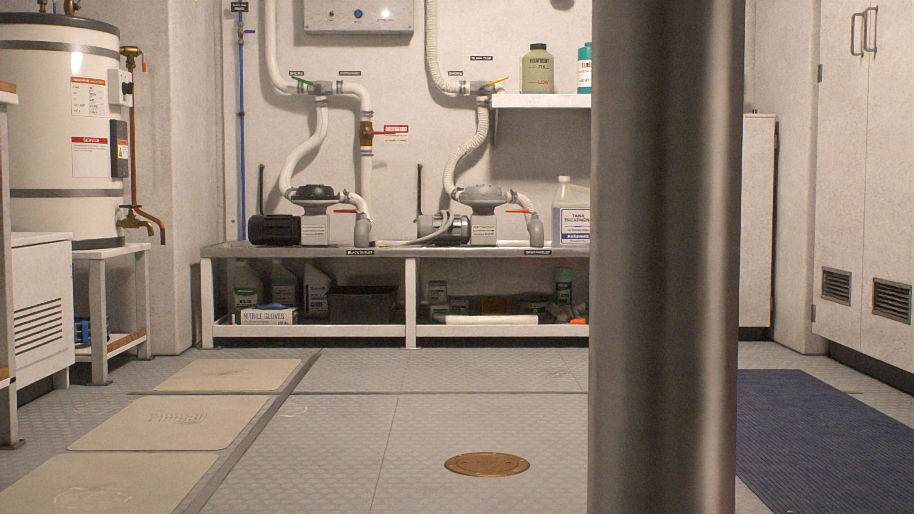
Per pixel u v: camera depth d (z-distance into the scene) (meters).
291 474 2.011
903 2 2.688
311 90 3.843
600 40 0.157
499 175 3.960
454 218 3.687
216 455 2.147
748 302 3.673
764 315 3.677
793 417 2.486
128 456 2.139
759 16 3.880
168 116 3.342
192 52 3.594
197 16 3.665
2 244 2.174
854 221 3.017
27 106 2.846
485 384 2.921
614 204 0.155
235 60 3.920
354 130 3.944
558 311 3.768
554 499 1.850
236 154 3.949
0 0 3.310
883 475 1.990
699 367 0.153
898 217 2.720
